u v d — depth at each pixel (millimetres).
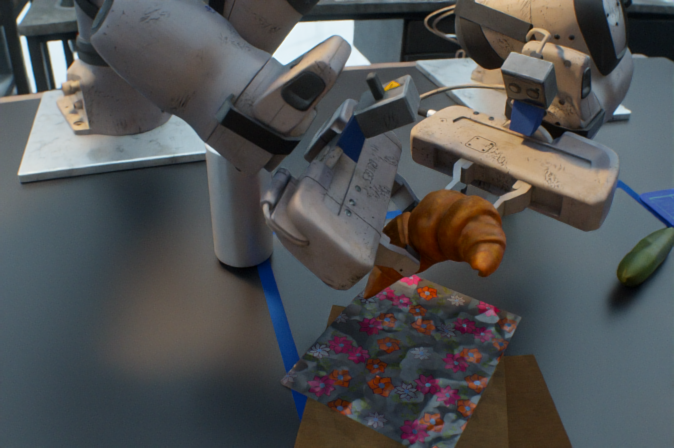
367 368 539
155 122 902
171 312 594
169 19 417
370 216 455
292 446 471
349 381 526
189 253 675
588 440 481
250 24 487
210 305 605
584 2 548
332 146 479
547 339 581
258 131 429
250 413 497
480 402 511
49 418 479
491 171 546
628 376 542
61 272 637
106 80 844
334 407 501
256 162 451
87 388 508
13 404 487
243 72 432
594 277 665
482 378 532
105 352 545
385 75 1168
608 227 752
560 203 510
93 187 785
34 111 984
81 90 850
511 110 595
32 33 1458
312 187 430
